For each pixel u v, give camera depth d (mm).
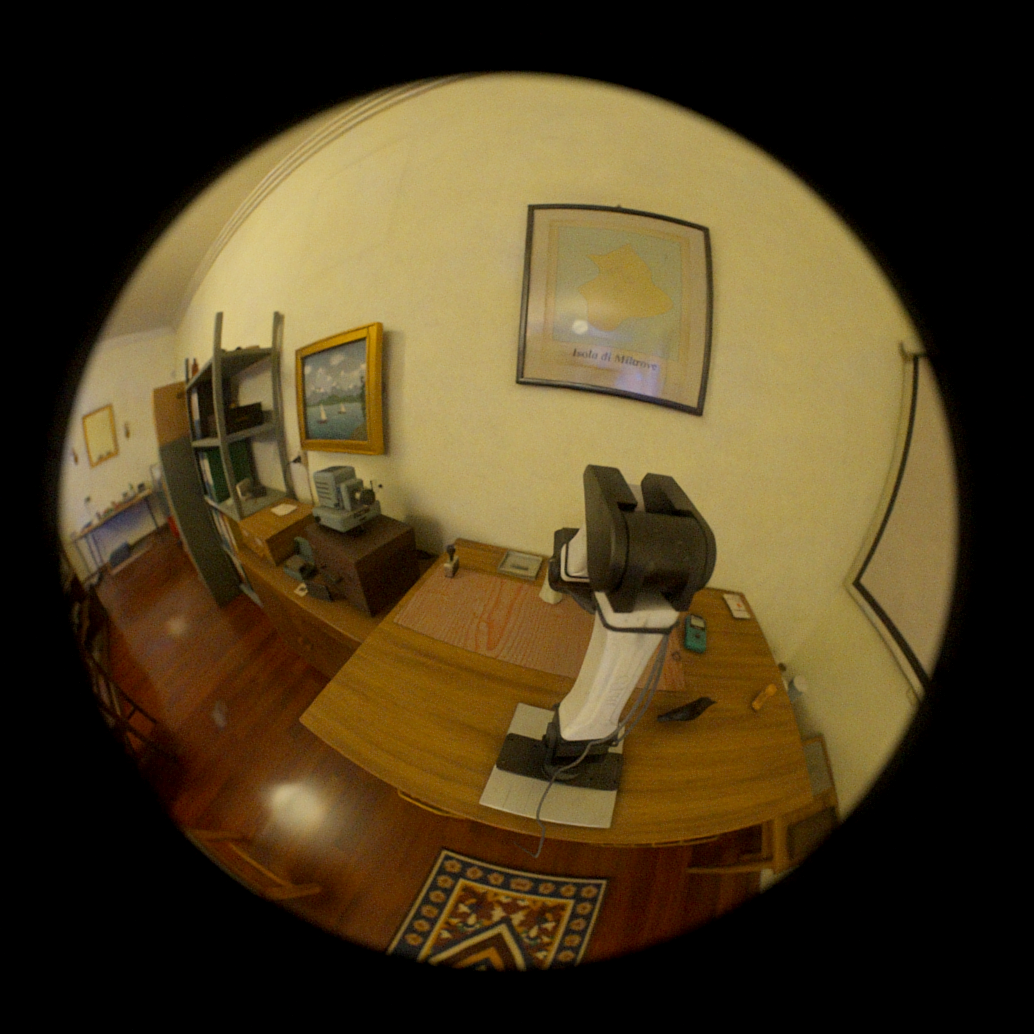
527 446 749
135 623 647
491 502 859
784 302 304
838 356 277
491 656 522
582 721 228
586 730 232
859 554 445
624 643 190
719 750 283
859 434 330
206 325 917
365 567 641
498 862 450
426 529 987
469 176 363
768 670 414
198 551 1076
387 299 642
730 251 302
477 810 244
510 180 359
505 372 674
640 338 522
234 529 1074
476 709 413
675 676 460
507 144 261
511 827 220
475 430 772
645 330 508
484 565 809
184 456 875
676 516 189
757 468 554
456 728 375
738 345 438
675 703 403
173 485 824
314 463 1042
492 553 868
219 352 528
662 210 309
